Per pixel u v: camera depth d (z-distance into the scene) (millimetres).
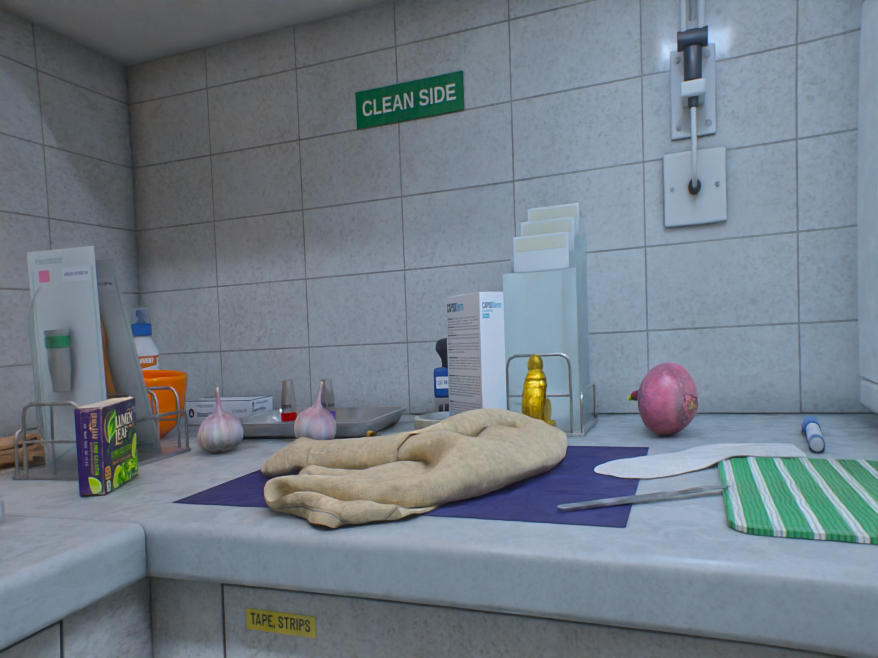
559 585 439
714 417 936
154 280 1339
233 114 1253
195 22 1168
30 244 1139
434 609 501
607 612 429
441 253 1112
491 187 1076
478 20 1073
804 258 919
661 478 614
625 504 533
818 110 906
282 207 1223
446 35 1093
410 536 487
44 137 1170
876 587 376
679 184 964
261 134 1232
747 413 955
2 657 482
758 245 938
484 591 459
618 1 993
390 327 1153
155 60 1314
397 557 482
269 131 1226
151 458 847
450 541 473
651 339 995
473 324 807
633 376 1007
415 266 1130
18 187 1124
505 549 455
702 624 408
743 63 936
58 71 1200
